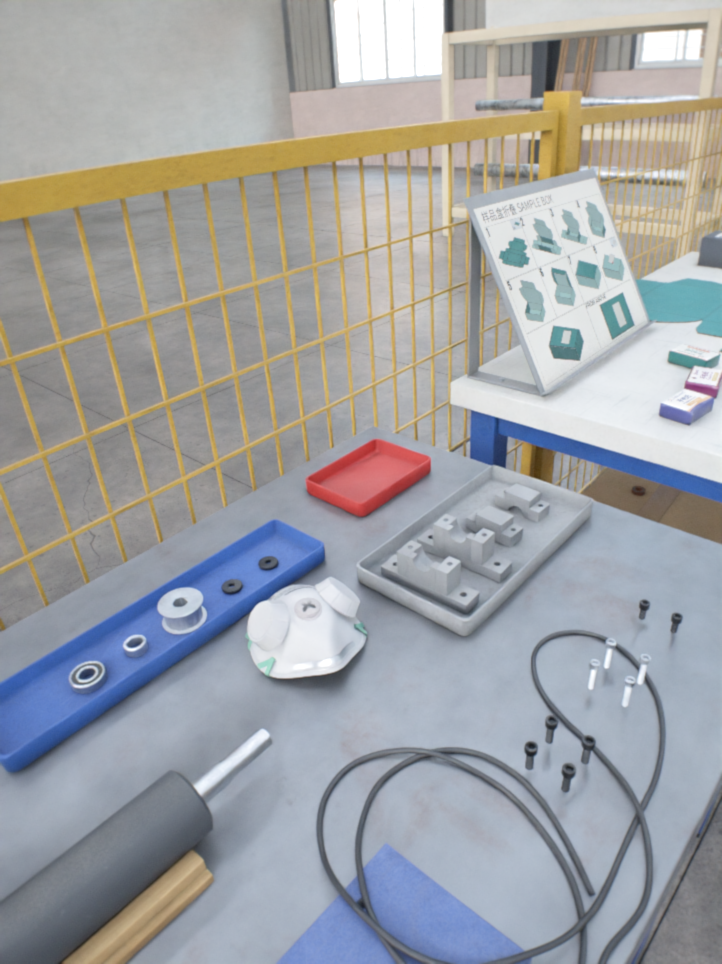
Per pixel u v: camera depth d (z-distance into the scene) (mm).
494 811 461
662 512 1474
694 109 1610
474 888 416
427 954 373
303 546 742
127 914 395
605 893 402
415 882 410
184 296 724
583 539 728
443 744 513
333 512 806
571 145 1190
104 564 2093
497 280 1006
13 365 609
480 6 10312
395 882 411
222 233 7188
